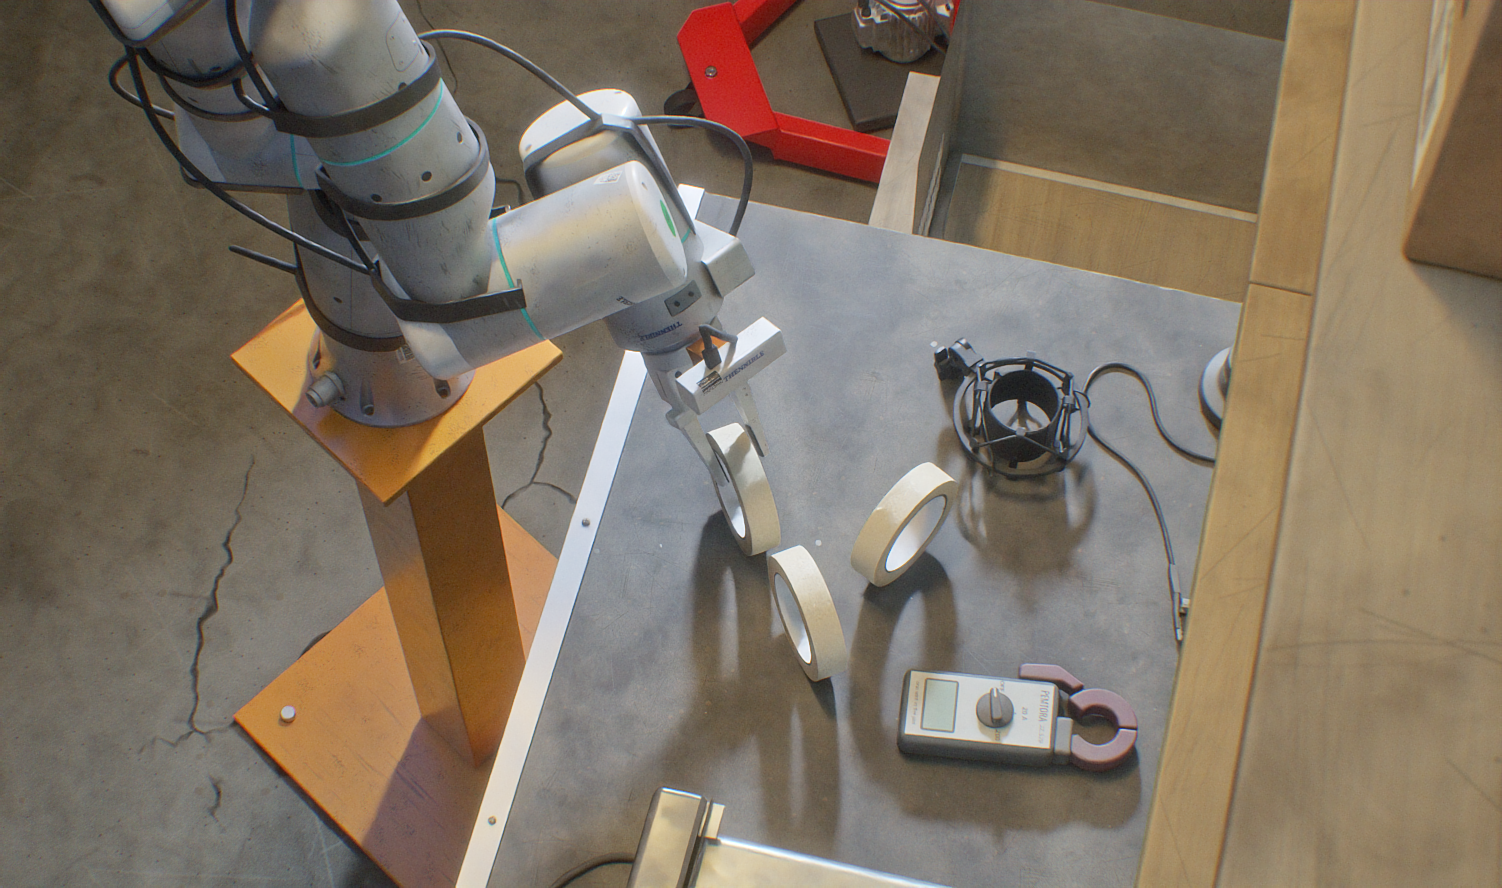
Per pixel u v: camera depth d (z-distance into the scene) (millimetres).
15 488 3281
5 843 3035
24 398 3349
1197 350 2293
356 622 3165
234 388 3351
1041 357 2292
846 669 2143
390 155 1771
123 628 3179
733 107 3448
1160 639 2152
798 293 2329
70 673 3148
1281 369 1163
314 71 1713
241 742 3100
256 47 1728
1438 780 698
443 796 3049
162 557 3228
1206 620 1100
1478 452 749
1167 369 2284
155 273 3444
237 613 3187
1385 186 798
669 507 2222
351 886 3006
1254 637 1096
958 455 2243
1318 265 796
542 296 1886
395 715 3102
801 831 2072
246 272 3442
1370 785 697
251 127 1950
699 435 2106
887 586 2181
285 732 3092
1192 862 1045
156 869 3018
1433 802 694
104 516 3258
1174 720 1077
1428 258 779
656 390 2281
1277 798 696
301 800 3061
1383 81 819
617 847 2068
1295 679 714
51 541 3241
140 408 3338
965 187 2879
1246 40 2608
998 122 2836
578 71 3601
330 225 2112
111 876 3014
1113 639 2152
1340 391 761
